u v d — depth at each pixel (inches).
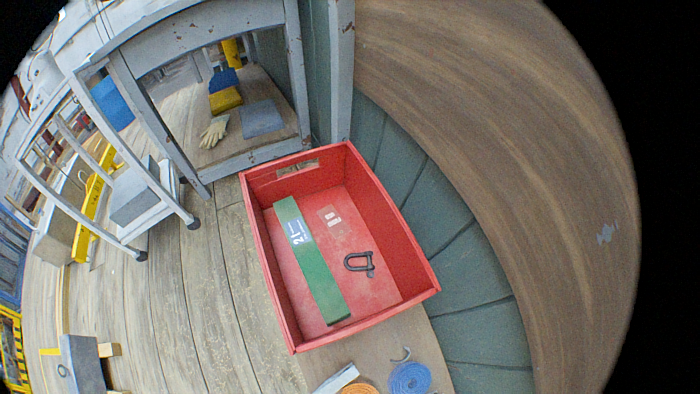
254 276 31.45
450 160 9.60
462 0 2.44
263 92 43.76
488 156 6.88
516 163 5.40
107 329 28.00
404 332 17.18
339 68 13.80
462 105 6.93
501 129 5.45
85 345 20.55
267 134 35.19
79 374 15.29
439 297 16.34
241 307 29.50
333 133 21.63
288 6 13.58
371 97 14.16
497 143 6.03
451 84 6.79
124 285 32.21
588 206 2.10
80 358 17.66
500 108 4.93
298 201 23.89
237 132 36.58
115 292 31.61
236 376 24.97
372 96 13.96
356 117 19.86
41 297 31.51
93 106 10.38
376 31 8.87
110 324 28.52
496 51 3.24
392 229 16.35
